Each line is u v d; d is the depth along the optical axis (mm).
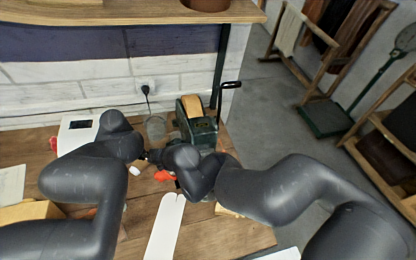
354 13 2262
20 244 307
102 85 1020
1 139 1021
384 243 279
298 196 326
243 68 3205
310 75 3218
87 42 861
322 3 2716
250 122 2524
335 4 2417
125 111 1175
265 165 2169
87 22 576
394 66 2174
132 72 1015
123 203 396
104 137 632
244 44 1073
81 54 888
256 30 4024
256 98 2809
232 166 471
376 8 2146
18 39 797
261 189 331
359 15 2218
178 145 546
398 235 291
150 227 852
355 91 2585
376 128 2172
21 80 902
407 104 1813
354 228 288
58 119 1093
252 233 883
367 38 2187
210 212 916
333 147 2426
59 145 877
